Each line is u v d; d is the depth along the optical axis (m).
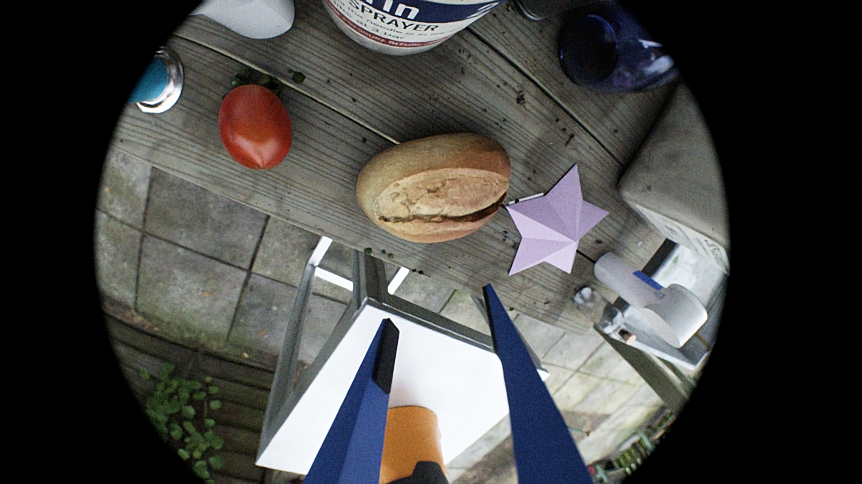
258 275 1.224
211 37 0.197
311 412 0.414
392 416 0.434
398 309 0.380
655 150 0.288
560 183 0.318
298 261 1.231
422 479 0.355
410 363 0.403
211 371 1.282
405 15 0.126
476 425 0.523
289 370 0.650
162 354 1.193
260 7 0.146
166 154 0.229
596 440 3.024
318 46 0.219
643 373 0.919
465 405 0.481
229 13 0.136
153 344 1.198
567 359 1.991
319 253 1.079
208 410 1.116
